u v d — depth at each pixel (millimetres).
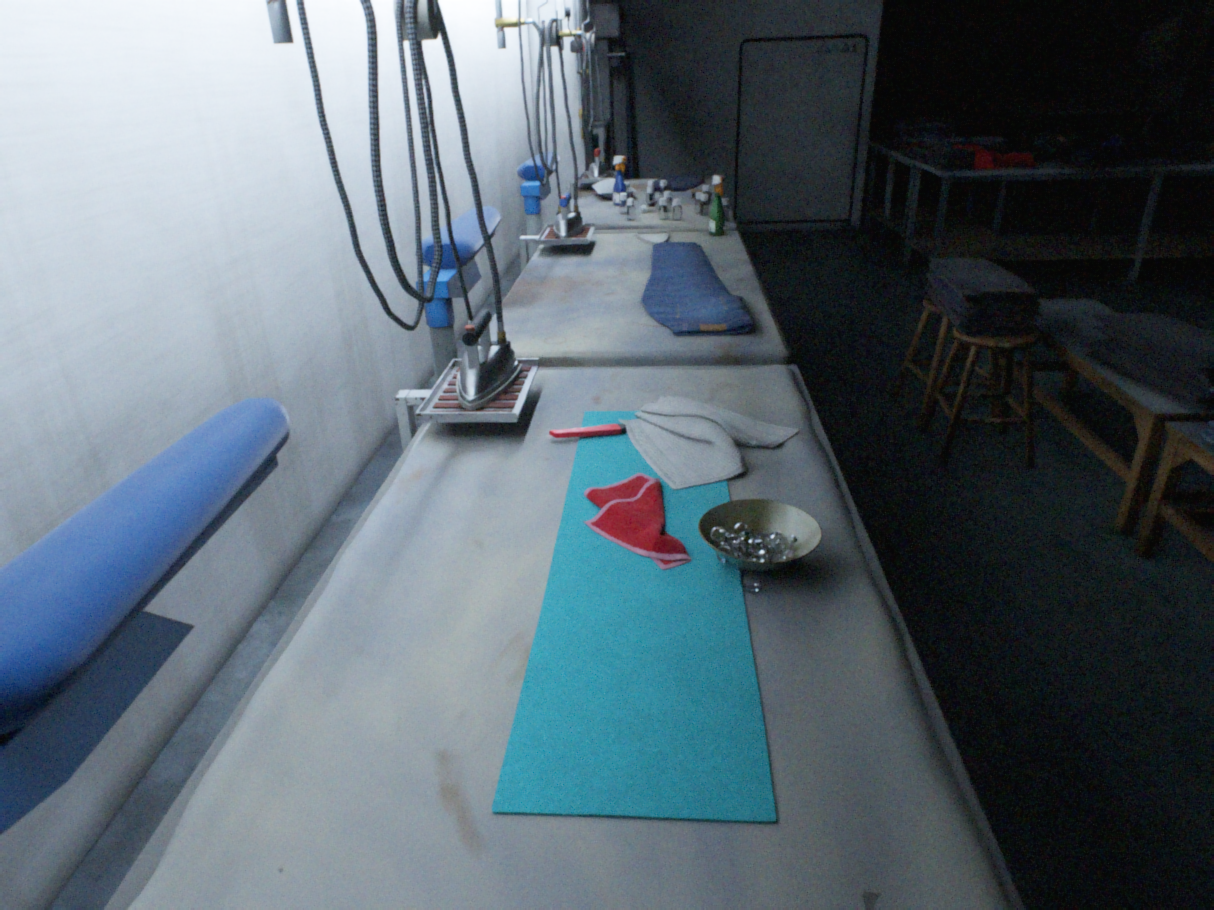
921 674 938
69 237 1085
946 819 748
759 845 743
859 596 1055
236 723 908
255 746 862
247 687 1382
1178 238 5707
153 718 1264
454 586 1128
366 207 2163
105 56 1155
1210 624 2290
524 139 4588
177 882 720
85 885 1055
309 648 1004
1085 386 3878
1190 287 5312
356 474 2095
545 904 699
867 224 7276
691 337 2066
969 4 16213
